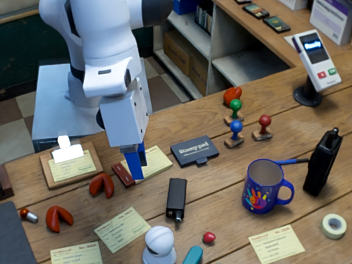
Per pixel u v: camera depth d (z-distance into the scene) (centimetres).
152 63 304.5
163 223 101.3
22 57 263.6
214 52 230.0
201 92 266.1
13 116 266.0
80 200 105.4
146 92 156.4
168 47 286.7
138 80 78.8
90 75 69.1
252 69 227.9
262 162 102.4
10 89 272.9
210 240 96.2
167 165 112.0
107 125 74.6
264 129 118.4
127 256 95.1
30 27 253.5
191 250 93.1
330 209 104.2
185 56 270.6
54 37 265.5
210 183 109.6
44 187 107.8
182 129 122.6
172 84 288.7
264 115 116.4
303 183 109.8
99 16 66.3
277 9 200.7
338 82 122.5
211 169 112.8
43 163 111.4
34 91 282.6
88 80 68.3
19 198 105.3
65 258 94.2
